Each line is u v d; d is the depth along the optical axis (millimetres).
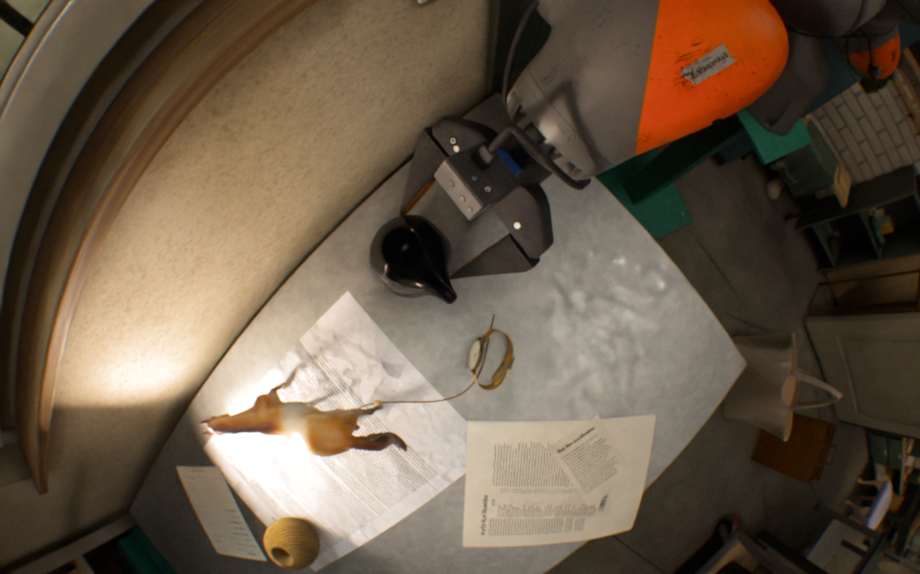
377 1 201
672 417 411
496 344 423
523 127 205
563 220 438
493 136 271
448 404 416
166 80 119
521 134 175
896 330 587
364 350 422
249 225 310
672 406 413
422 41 284
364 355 422
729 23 94
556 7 154
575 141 191
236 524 391
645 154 1323
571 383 418
